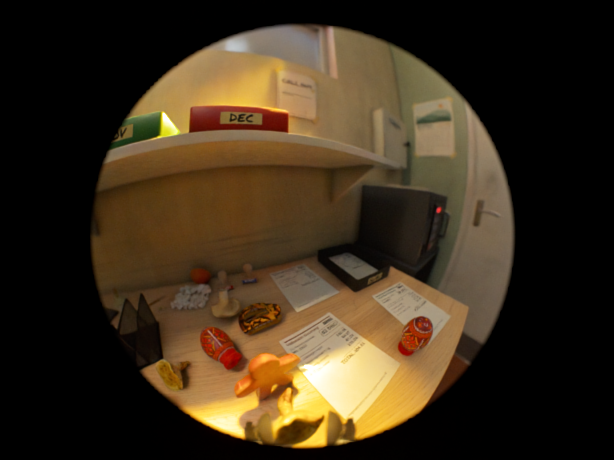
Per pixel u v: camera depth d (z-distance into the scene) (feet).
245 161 1.150
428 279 2.501
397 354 0.655
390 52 1.581
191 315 0.953
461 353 1.553
